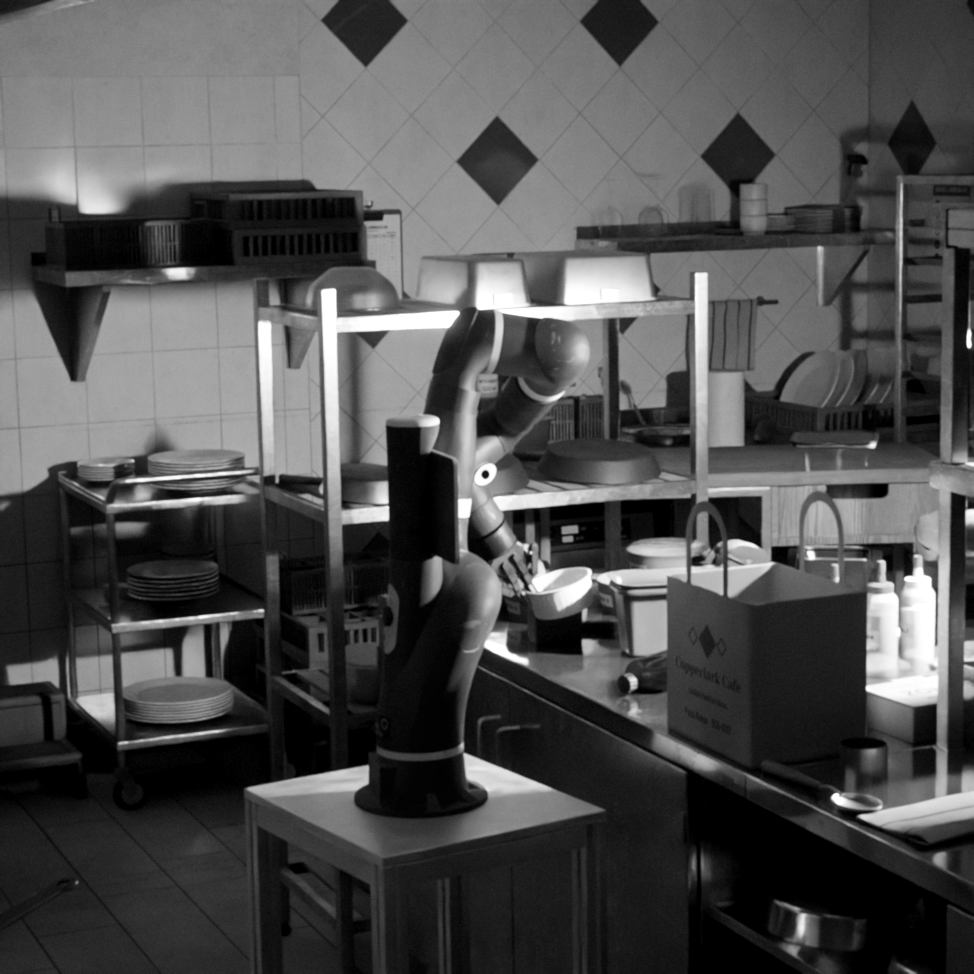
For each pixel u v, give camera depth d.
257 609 6.289
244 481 6.318
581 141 7.158
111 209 6.583
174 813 6.187
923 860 2.918
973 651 6.100
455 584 3.490
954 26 7.093
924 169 7.303
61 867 5.739
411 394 7.042
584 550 6.696
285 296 6.829
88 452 6.655
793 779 3.258
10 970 5.025
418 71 6.906
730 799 3.529
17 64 6.418
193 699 6.385
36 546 6.630
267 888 3.647
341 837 3.373
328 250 6.723
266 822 3.585
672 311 4.914
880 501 5.631
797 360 7.588
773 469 5.652
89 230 6.213
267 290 4.983
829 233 7.239
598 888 3.496
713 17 7.286
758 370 7.532
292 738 6.948
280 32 6.715
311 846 3.462
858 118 7.555
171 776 6.552
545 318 3.682
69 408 6.614
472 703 4.266
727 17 7.306
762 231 7.190
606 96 7.171
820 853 3.611
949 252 3.317
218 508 6.839
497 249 7.092
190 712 6.339
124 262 6.267
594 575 4.828
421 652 3.466
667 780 3.554
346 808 3.517
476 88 6.990
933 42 7.202
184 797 6.338
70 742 6.453
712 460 5.828
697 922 3.541
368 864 3.313
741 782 3.340
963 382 3.344
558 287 4.902
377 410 7.004
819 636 3.365
